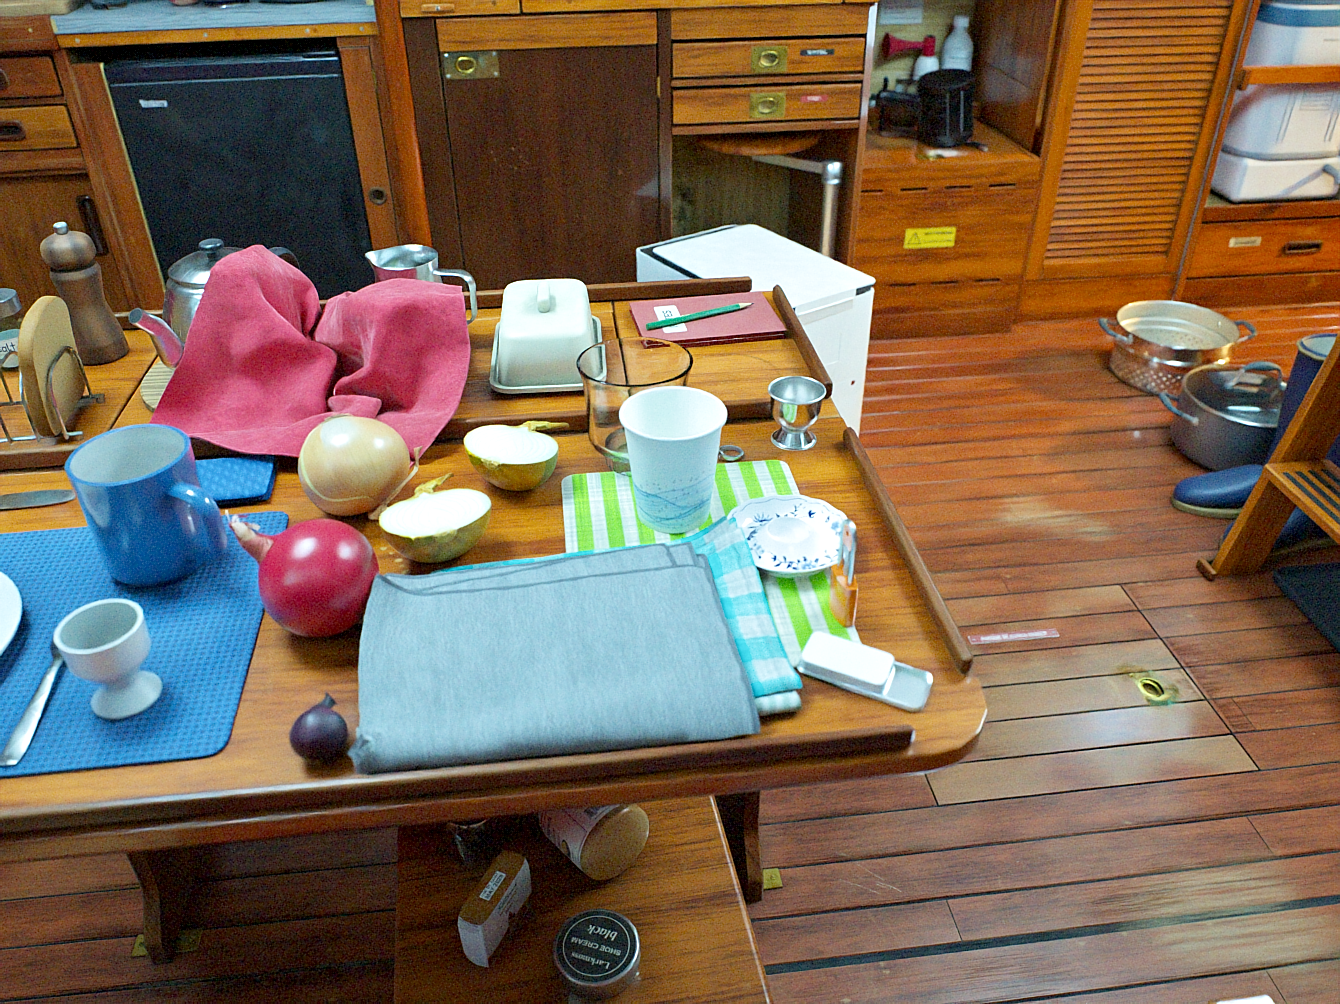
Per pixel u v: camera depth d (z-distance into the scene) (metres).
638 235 2.238
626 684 0.644
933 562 1.995
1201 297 2.932
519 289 1.069
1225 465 2.202
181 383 0.947
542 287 1.034
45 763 0.626
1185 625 1.837
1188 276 2.889
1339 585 1.917
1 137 1.987
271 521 0.831
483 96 2.046
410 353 0.941
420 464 0.905
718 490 0.864
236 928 1.361
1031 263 2.792
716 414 0.804
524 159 2.122
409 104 2.026
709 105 2.106
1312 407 1.757
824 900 1.389
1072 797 1.526
